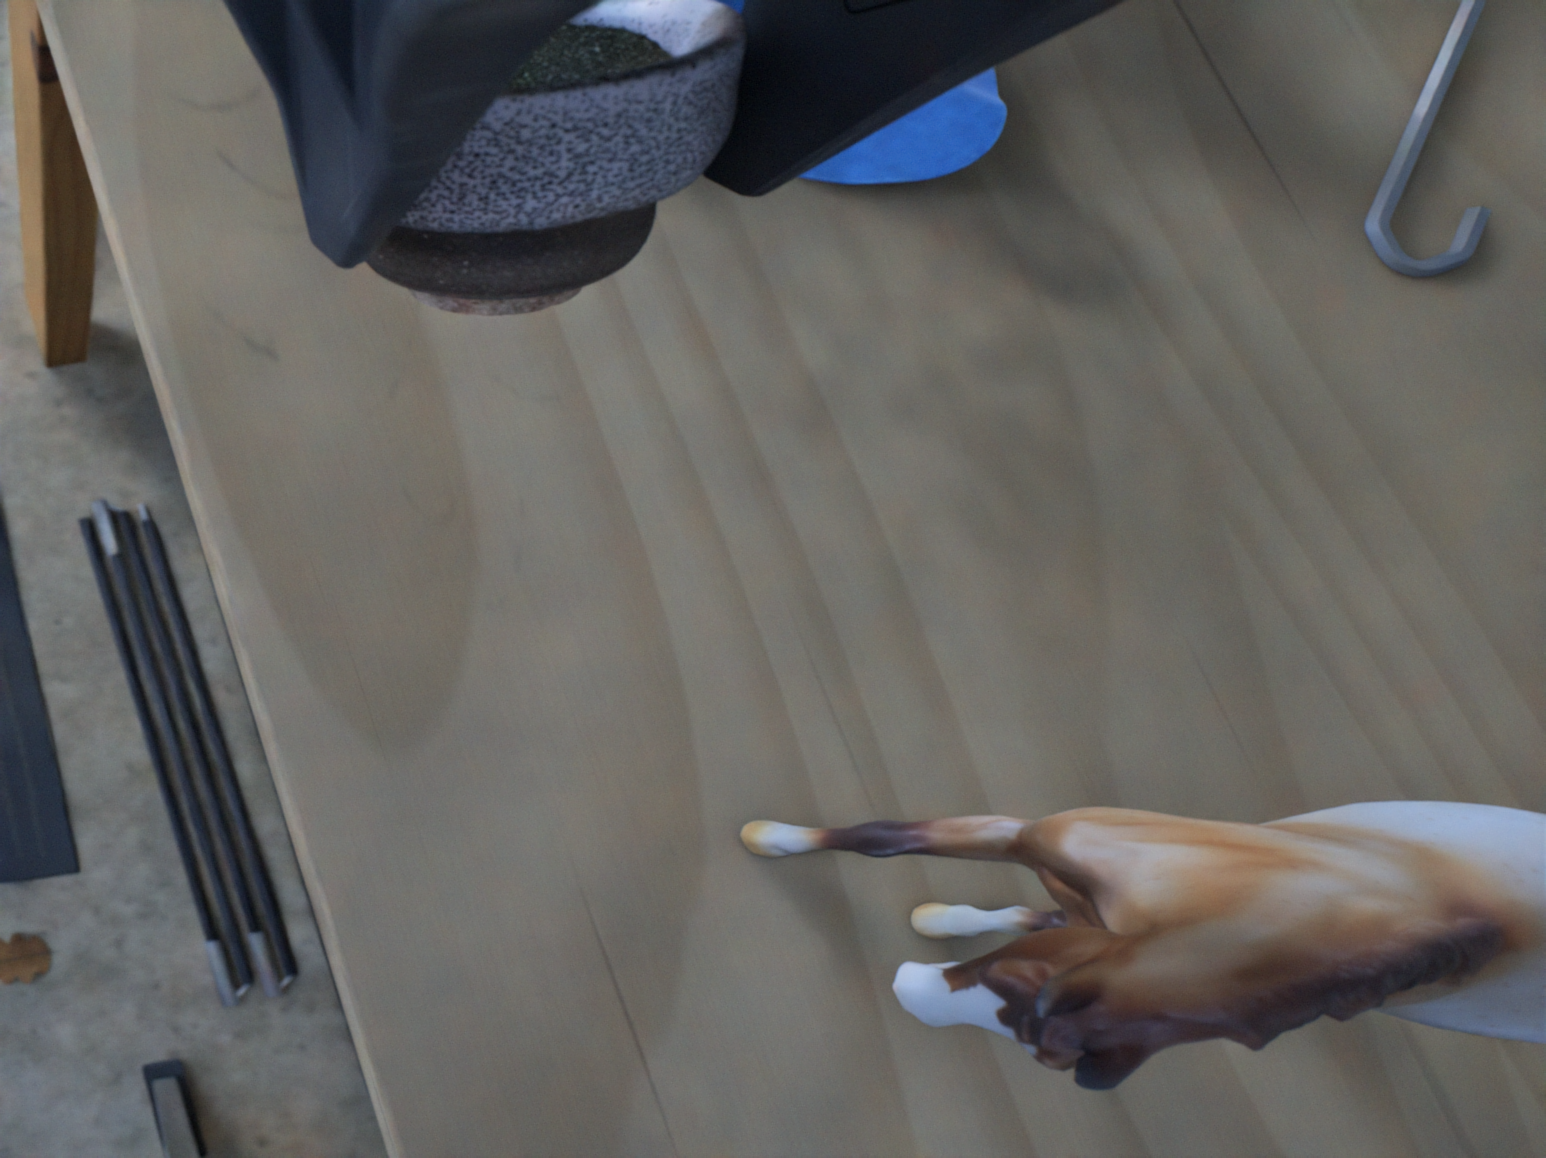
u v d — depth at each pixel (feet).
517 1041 1.124
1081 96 1.369
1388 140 1.355
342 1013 3.578
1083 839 0.863
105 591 3.862
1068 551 1.239
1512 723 1.195
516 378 1.286
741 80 0.644
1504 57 1.381
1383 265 1.317
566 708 1.200
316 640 1.216
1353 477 1.258
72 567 3.911
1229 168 1.346
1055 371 1.287
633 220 0.644
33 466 3.996
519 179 0.587
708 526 1.245
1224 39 1.387
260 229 1.329
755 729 1.194
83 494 3.972
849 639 1.216
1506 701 1.201
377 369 1.288
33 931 3.635
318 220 0.638
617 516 1.248
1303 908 0.726
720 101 0.594
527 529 1.245
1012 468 1.261
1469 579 1.231
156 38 1.388
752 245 1.324
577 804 1.177
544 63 0.704
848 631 1.218
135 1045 3.556
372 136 0.540
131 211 1.334
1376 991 0.679
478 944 1.145
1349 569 1.234
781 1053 1.121
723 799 1.178
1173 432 1.270
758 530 1.244
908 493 1.254
